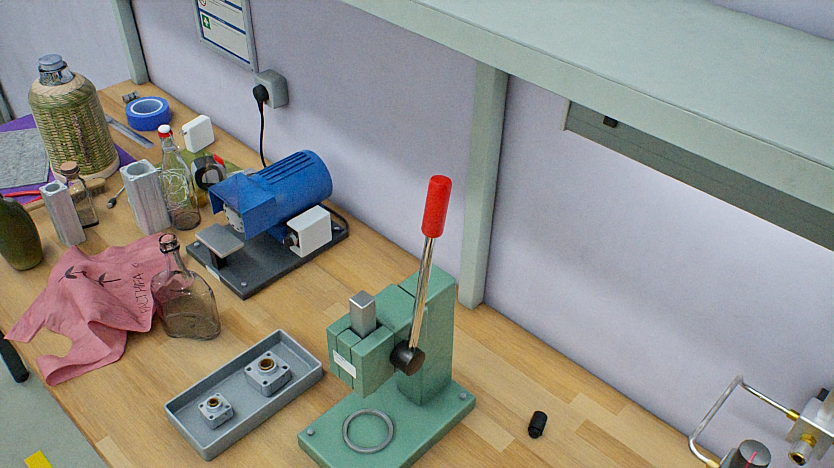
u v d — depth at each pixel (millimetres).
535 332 1442
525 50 788
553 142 1174
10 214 1463
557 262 1301
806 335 1008
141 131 1997
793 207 720
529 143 1213
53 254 1598
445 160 1391
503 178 1298
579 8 859
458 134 1329
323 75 1550
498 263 1423
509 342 1425
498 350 1408
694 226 1056
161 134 1518
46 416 2304
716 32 814
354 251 1626
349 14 1392
